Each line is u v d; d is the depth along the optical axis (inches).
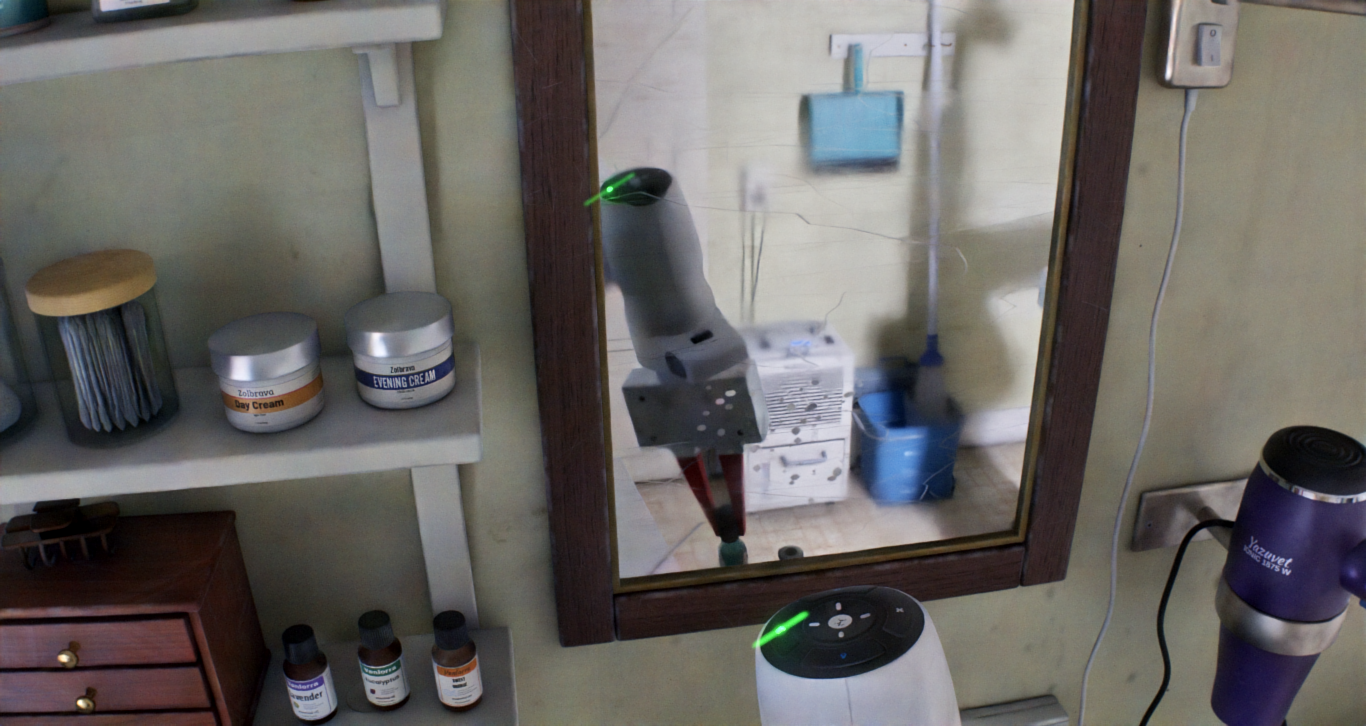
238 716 27.81
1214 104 29.79
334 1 21.15
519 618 33.18
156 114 25.21
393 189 26.60
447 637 28.23
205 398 25.94
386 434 24.26
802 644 17.74
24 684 25.71
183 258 26.83
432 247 27.88
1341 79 30.11
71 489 23.04
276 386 23.88
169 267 26.85
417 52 25.76
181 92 25.11
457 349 28.16
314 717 28.44
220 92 25.29
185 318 27.49
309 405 24.63
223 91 25.30
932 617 35.96
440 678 28.75
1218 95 29.69
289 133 26.02
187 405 25.62
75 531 26.13
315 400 24.79
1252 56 29.34
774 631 18.33
